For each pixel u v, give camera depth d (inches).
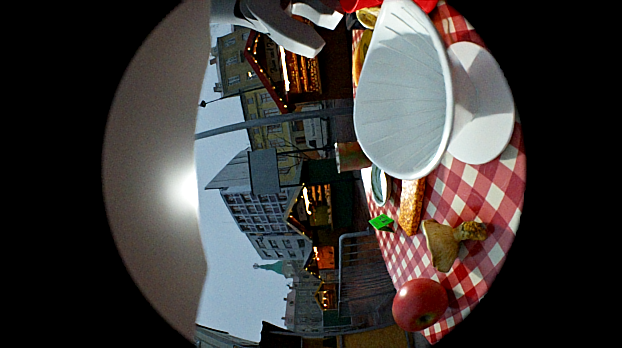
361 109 5.42
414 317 3.34
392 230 11.09
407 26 2.16
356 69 11.01
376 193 13.12
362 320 173.90
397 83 4.35
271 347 53.24
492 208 2.59
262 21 4.70
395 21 2.28
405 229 7.98
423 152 3.53
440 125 3.76
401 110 4.68
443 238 3.73
